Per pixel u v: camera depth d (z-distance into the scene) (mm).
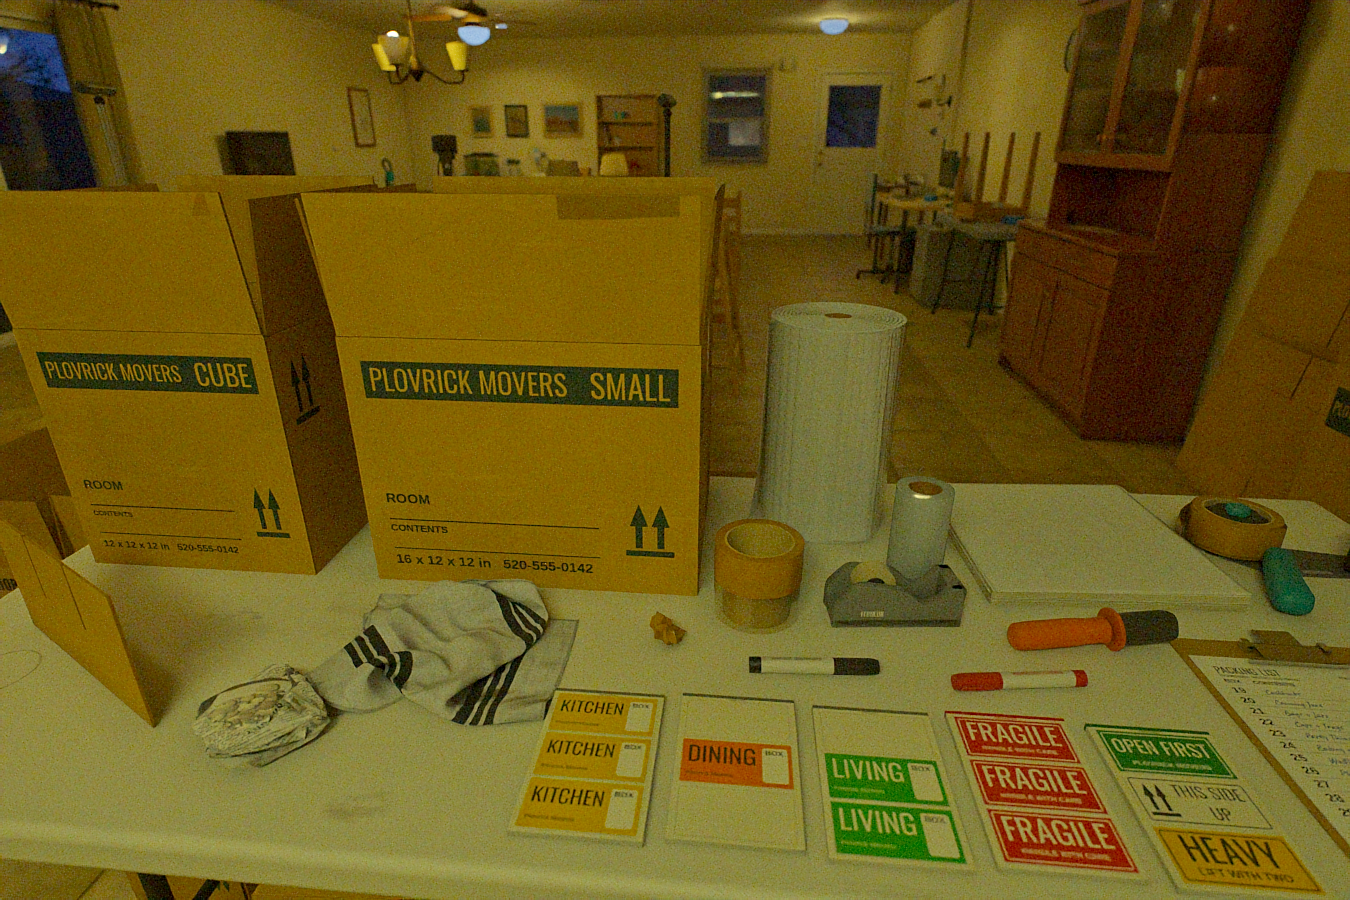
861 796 632
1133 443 3319
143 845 604
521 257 767
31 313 857
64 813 626
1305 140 2680
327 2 7282
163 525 960
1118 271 3073
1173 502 1157
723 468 3072
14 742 700
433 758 681
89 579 958
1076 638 808
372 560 1000
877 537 1057
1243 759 679
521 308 795
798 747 693
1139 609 895
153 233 792
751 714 723
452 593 870
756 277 7269
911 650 824
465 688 764
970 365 4457
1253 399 2654
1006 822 608
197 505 942
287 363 889
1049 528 1036
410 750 690
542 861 584
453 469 885
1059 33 4864
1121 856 579
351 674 745
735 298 4104
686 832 600
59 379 890
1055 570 935
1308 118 2670
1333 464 1882
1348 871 576
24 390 4030
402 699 753
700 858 586
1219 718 727
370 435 878
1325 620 875
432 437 871
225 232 784
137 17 5756
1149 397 3257
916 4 7419
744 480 1233
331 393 987
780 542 890
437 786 652
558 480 877
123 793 645
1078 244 3428
